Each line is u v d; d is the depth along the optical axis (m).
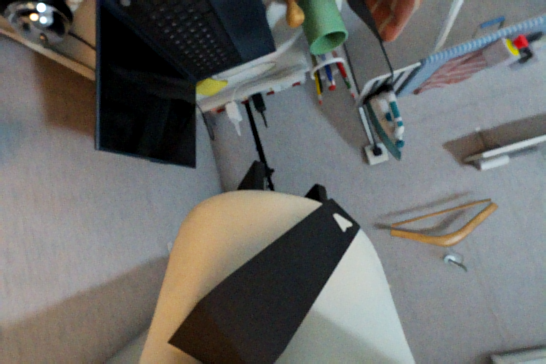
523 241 1.199
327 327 0.059
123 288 0.556
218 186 1.347
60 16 0.400
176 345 0.054
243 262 0.067
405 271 1.264
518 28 0.851
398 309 1.262
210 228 0.075
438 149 1.264
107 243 0.550
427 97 1.281
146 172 0.765
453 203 1.245
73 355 0.421
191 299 0.062
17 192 0.412
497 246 1.212
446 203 1.250
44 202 0.448
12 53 0.476
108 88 0.403
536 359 1.119
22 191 0.420
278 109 1.384
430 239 1.181
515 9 1.242
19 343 0.360
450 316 1.229
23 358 0.359
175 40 0.528
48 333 0.396
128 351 0.479
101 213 0.559
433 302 1.241
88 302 0.471
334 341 0.057
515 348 1.187
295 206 0.082
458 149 1.252
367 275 0.077
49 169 0.474
